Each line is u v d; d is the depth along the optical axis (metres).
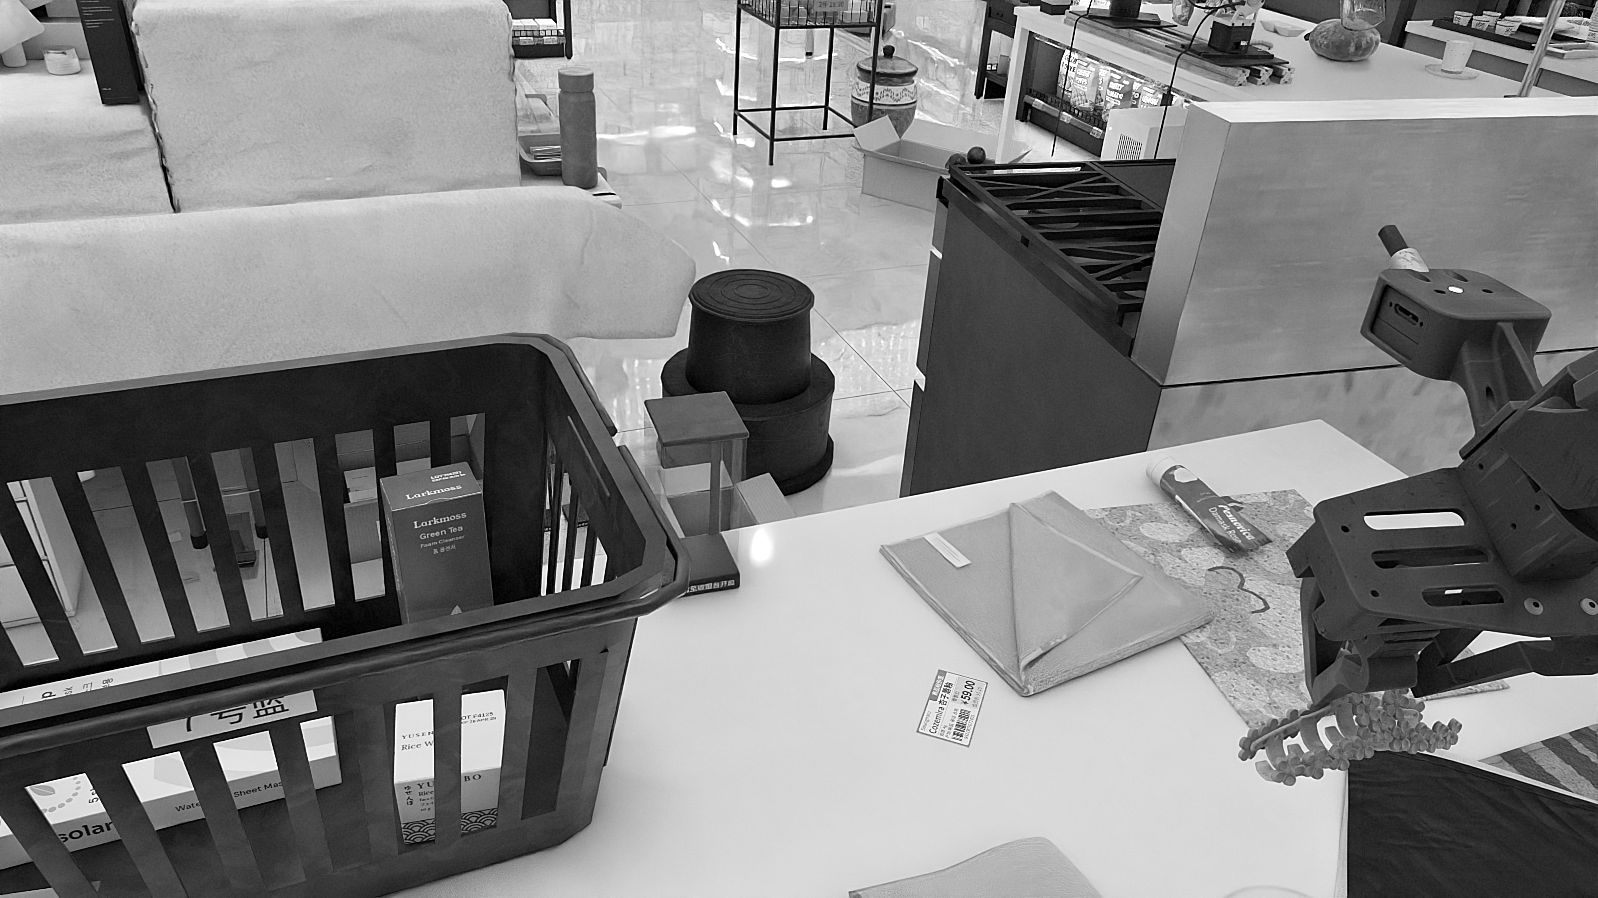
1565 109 1.294
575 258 2.122
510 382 0.810
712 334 2.539
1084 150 5.273
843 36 6.143
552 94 5.544
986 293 1.732
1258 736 0.479
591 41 6.564
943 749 0.794
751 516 2.378
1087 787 0.772
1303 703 0.852
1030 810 0.752
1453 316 0.400
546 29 6.055
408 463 2.481
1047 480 1.103
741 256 3.920
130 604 2.213
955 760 0.786
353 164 1.997
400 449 2.492
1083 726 0.821
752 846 0.714
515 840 0.681
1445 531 0.393
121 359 1.899
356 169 2.002
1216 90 2.962
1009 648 0.878
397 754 0.685
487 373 0.804
